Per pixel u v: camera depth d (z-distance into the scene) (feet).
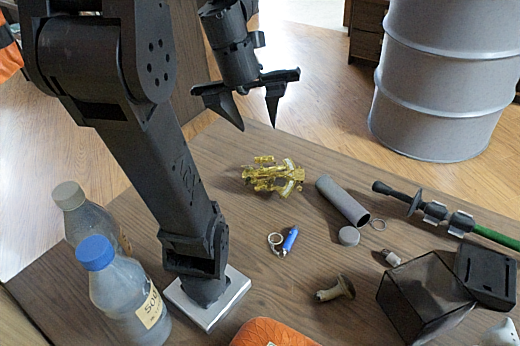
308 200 2.118
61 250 1.994
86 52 0.721
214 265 1.534
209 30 1.501
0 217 5.545
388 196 2.092
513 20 4.073
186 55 6.293
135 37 0.696
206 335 1.593
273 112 1.760
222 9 1.440
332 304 1.651
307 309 1.643
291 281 1.751
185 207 1.177
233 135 2.626
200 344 1.567
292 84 7.710
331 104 7.052
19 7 0.740
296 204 2.103
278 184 2.232
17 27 7.748
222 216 1.518
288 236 1.901
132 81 0.730
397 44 4.965
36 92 8.370
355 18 7.325
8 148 6.845
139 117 0.824
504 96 4.957
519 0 3.916
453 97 4.839
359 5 7.111
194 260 1.578
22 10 0.740
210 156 2.476
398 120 5.549
